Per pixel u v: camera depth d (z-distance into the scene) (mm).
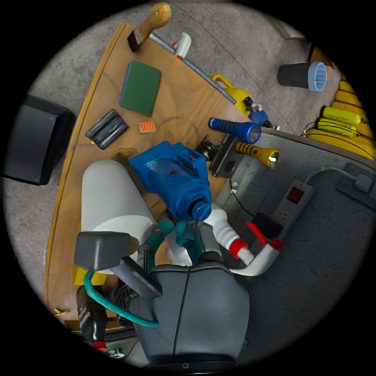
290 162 462
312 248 372
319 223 374
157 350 79
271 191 488
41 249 1214
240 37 1273
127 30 279
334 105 2512
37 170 795
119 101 337
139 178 425
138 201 254
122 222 206
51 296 450
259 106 756
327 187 377
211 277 105
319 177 395
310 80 1376
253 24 1261
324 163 392
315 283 345
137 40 249
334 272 322
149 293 94
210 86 424
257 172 538
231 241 361
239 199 567
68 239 409
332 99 2528
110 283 557
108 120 322
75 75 879
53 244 392
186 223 207
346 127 2024
